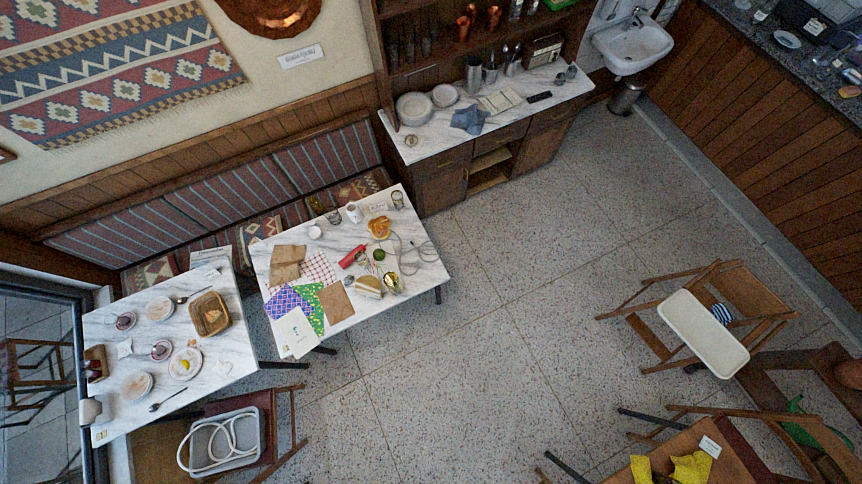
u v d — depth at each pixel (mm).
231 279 1725
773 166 2316
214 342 1606
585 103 3040
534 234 2618
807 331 2311
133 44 1189
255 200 2063
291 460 2066
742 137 2416
